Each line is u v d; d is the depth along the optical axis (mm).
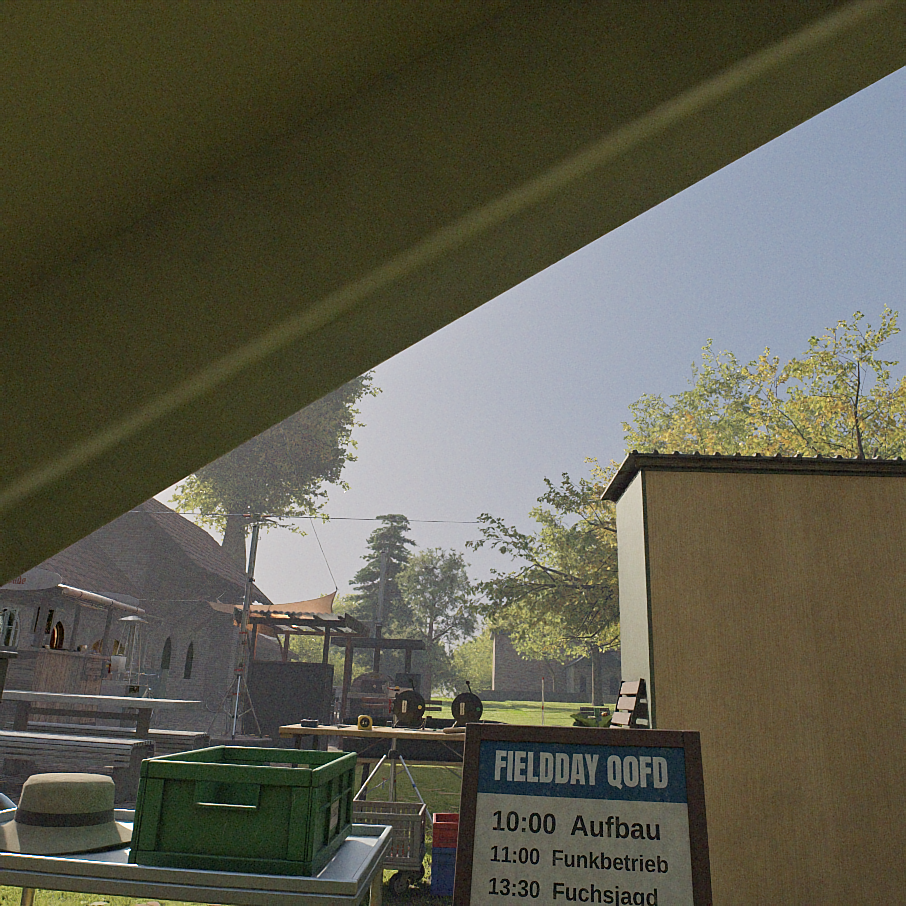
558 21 71
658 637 2935
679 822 1414
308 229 69
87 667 10271
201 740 7241
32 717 8984
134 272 72
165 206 74
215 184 73
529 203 66
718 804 2725
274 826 1145
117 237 74
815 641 2913
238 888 1066
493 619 23847
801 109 74
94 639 18429
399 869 3310
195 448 73
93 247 74
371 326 70
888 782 2730
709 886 1341
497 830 1468
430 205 67
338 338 69
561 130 67
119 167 68
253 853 1132
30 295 73
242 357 66
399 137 70
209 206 72
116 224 73
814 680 2863
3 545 71
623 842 1413
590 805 1461
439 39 73
